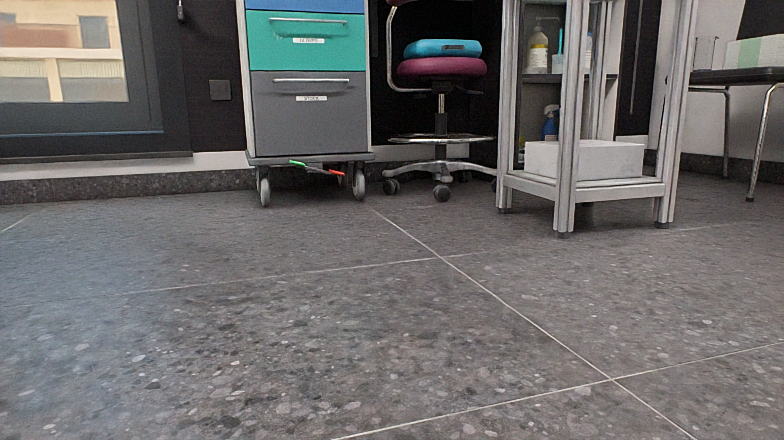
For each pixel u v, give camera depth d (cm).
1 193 199.5
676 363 72.9
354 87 184.7
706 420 59.8
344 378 70.1
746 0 222.8
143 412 62.9
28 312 94.3
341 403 64.2
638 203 187.2
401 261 121.9
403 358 75.4
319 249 133.0
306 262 122.1
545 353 76.3
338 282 108.0
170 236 148.4
